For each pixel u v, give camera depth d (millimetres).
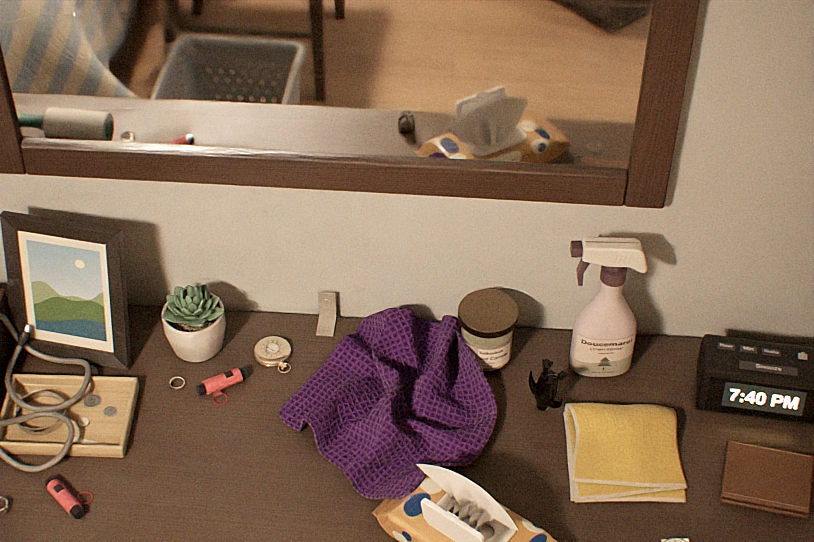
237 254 1822
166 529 1623
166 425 1737
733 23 1502
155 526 1626
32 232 1716
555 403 1730
